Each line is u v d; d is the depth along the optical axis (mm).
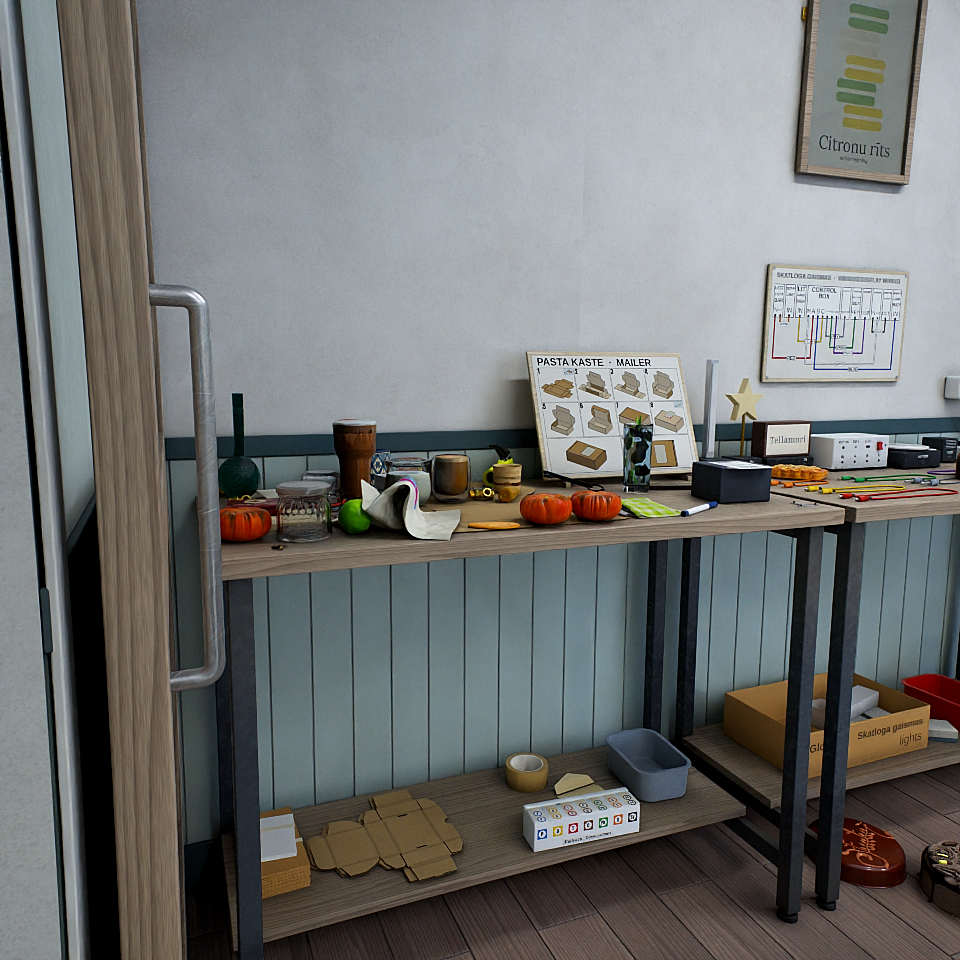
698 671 2206
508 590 1940
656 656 2058
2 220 463
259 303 1627
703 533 1394
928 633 2544
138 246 509
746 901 1716
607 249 1918
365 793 1868
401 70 1673
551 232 1855
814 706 2186
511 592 1944
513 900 1709
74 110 486
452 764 1947
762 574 2247
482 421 1855
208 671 611
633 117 1896
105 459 519
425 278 1754
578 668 2051
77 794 552
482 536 1238
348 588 1781
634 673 2123
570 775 1880
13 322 472
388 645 1838
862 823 1939
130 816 557
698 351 2062
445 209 1750
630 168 1911
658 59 1900
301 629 1752
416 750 1904
